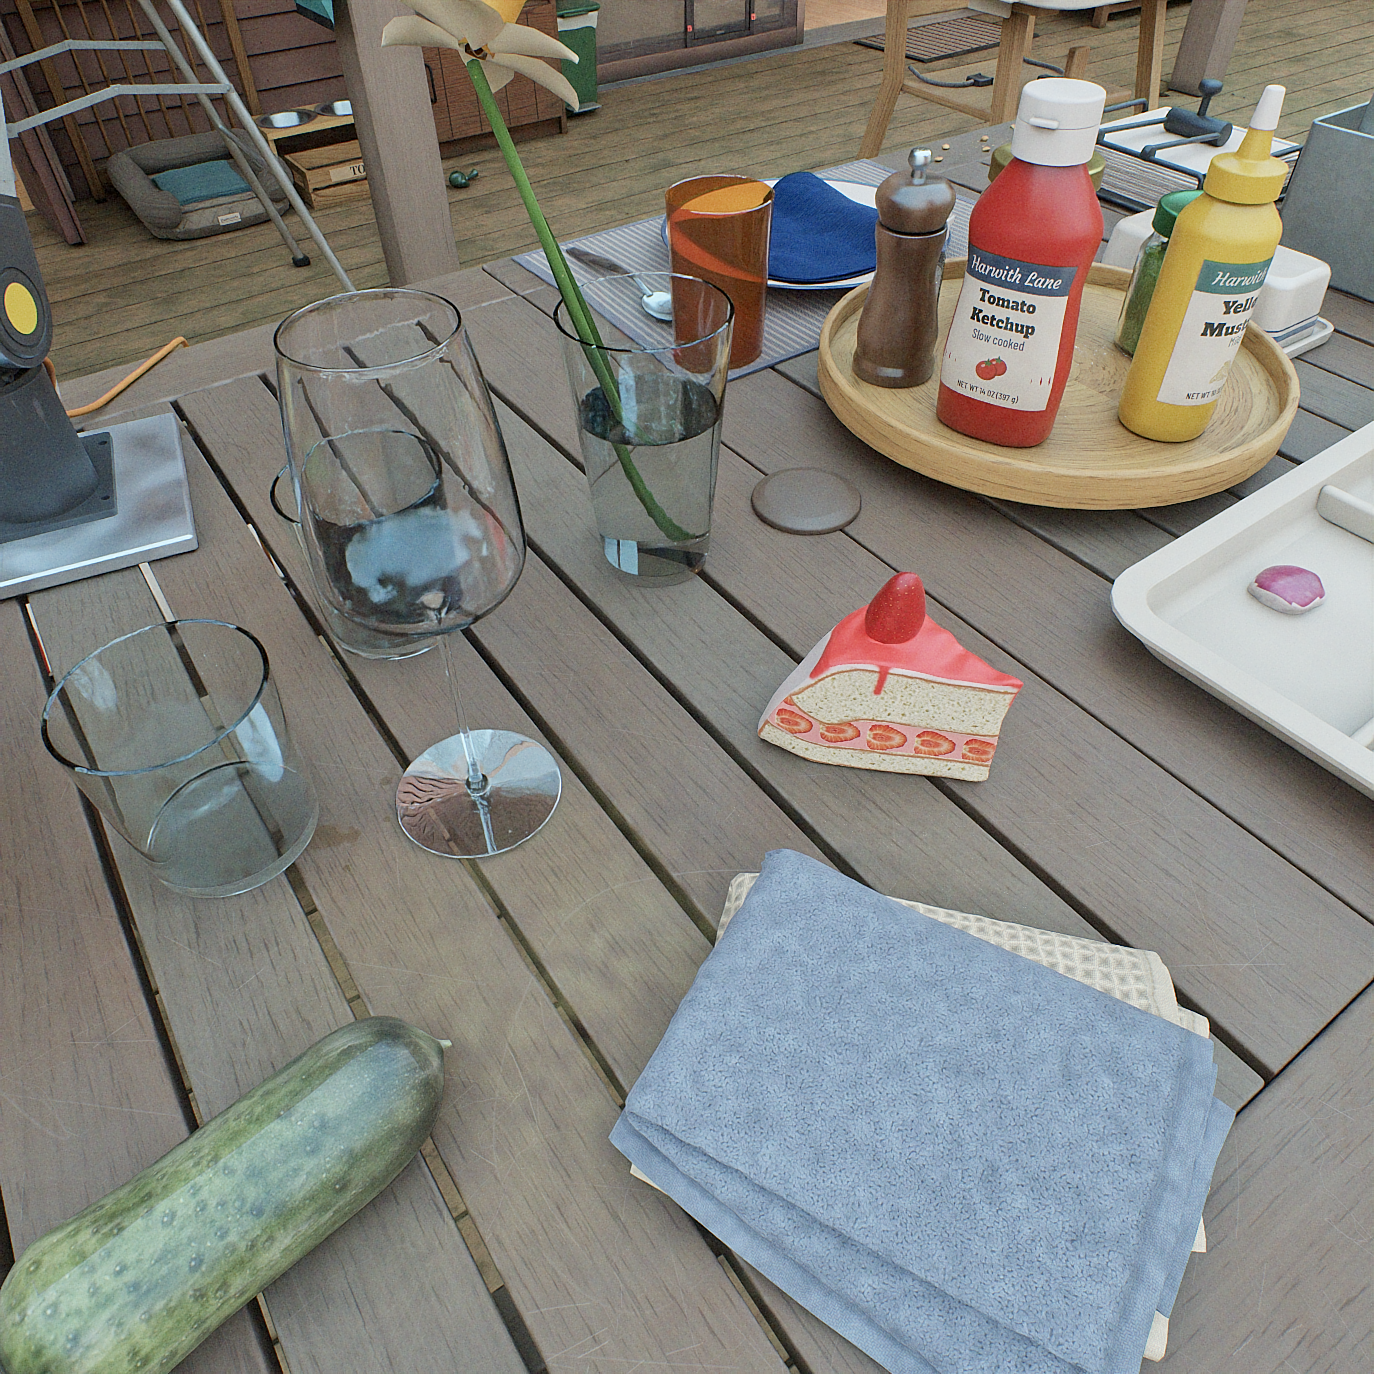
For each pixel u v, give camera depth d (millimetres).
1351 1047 370
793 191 940
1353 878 422
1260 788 458
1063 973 369
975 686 422
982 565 577
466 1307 316
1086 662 519
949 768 457
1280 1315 309
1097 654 523
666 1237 329
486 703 506
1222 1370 299
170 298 2605
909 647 432
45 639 547
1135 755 473
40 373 567
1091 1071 327
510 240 2835
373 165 2258
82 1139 355
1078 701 500
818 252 875
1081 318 731
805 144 3388
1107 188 979
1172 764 469
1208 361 567
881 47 4261
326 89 3387
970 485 590
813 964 357
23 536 592
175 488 627
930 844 439
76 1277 276
